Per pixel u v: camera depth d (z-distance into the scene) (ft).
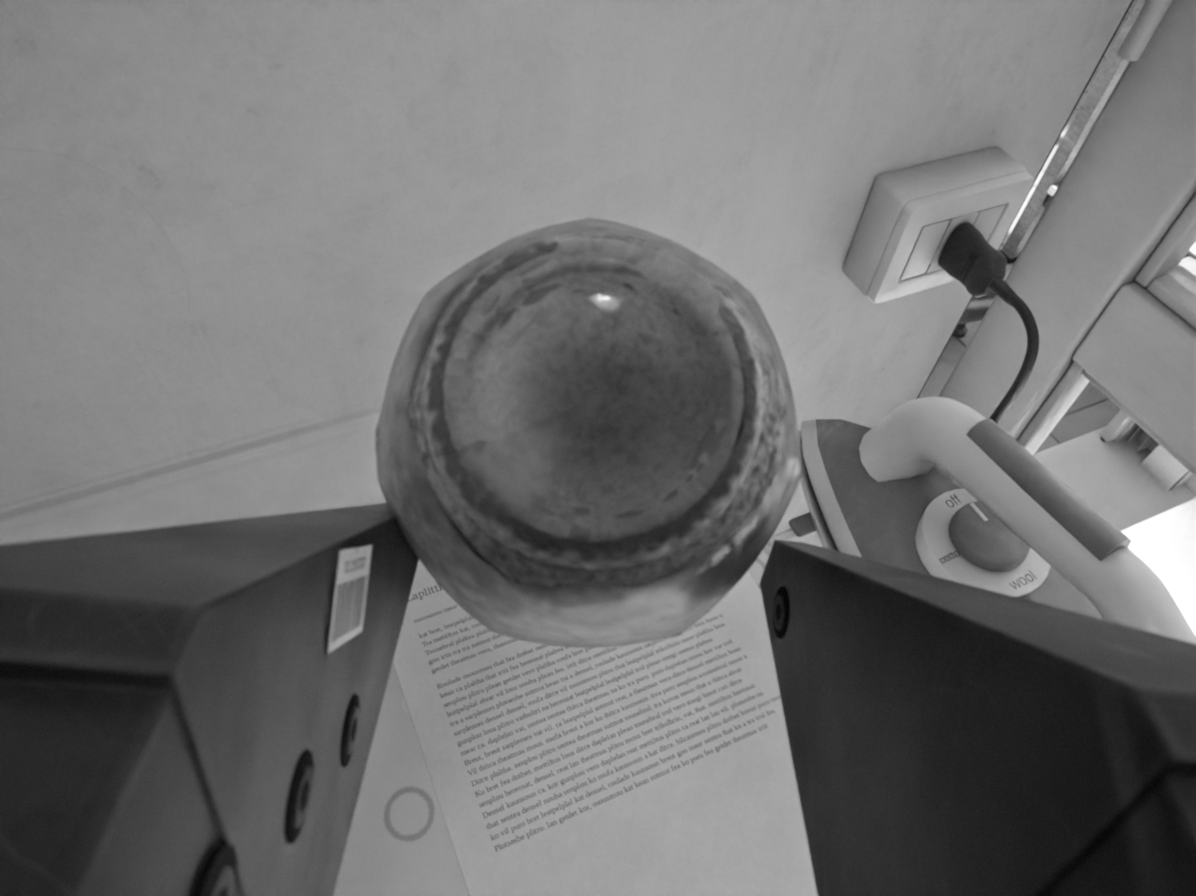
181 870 0.178
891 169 1.806
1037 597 1.434
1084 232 2.121
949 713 0.261
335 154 1.254
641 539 0.295
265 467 1.687
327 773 0.302
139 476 1.565
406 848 1.334
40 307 1.240
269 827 0.235
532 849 1.342
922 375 2.585
